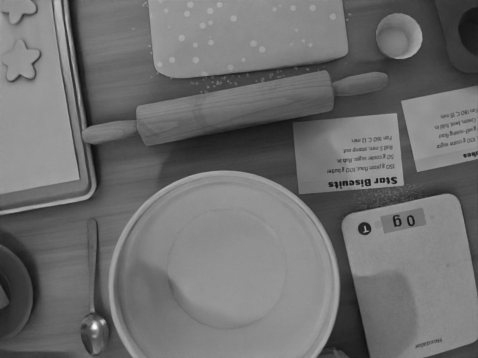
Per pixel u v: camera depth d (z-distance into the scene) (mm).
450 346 565
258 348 529
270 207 539
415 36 580
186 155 591
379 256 569
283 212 531
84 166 589
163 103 547
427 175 590
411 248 569
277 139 592
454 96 593
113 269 461
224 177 484
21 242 587
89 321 578
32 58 584
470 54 560
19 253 587
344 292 585
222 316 558
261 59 589
